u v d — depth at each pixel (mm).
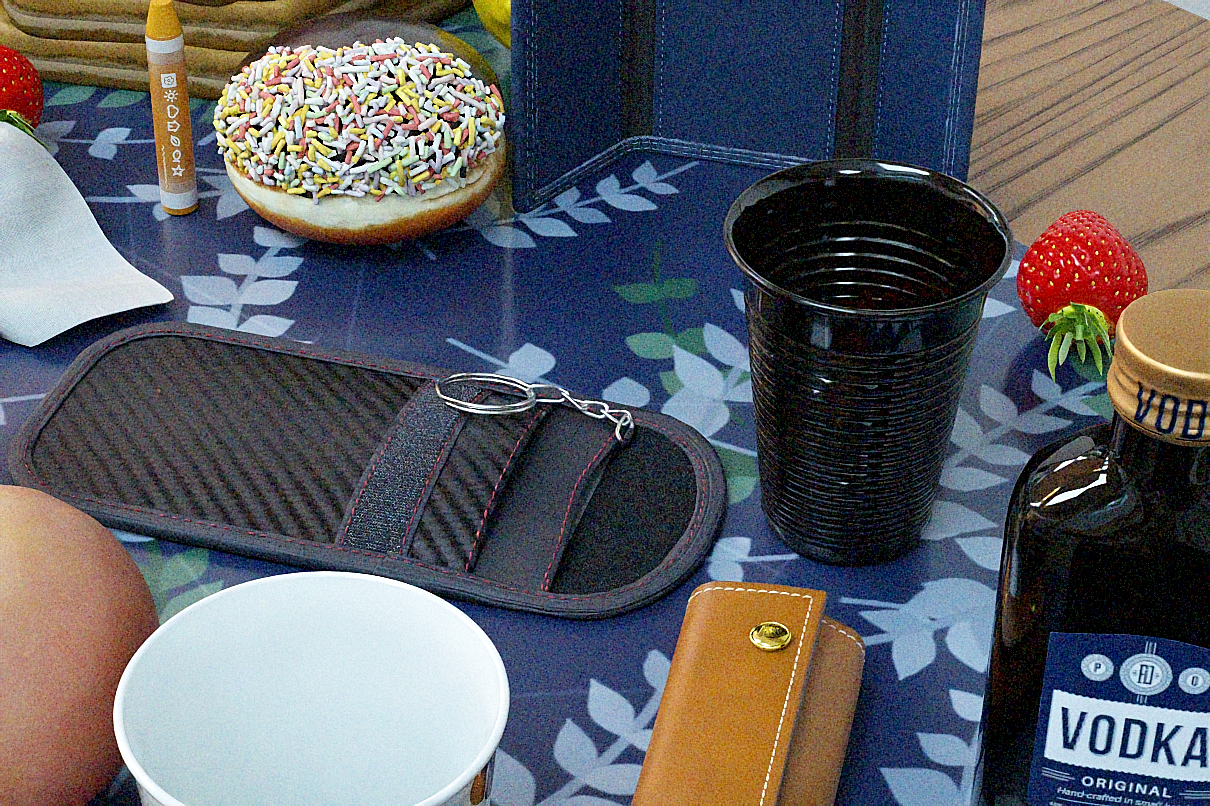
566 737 638
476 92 788
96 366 749
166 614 672
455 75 789
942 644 666
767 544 697
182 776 549
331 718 566
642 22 830
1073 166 854
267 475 706
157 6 782
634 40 833
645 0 826
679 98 842
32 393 747
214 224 818
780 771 591
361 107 769
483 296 788
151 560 689
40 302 763
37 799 574
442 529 687
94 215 821
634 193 835
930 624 672
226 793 564
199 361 751
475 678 537
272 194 784
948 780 628
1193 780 571
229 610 547
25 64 833
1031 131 871
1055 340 756
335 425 721
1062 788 580
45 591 566
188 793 553
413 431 715
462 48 804
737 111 840
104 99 878
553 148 824
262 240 811
